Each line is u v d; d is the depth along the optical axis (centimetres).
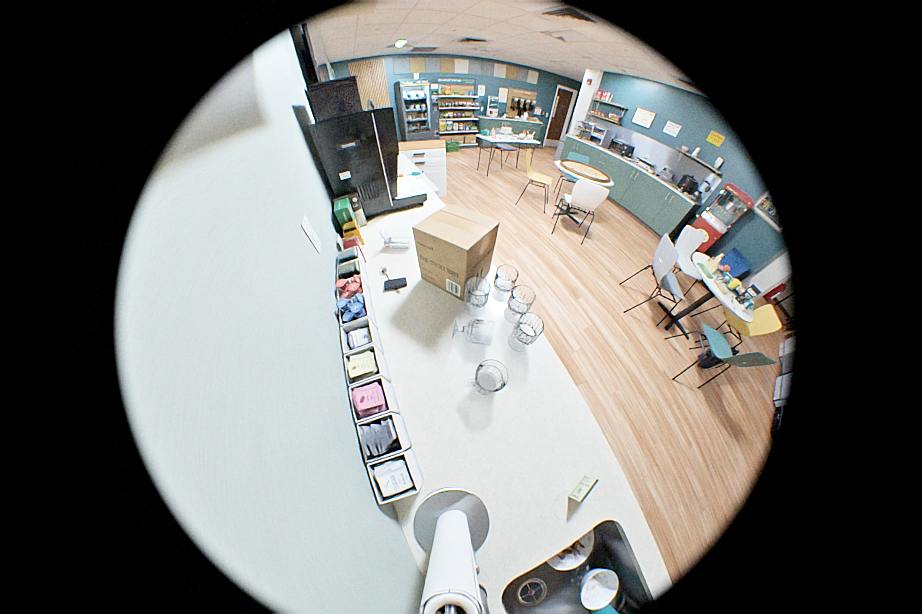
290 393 24.4
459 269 57.2
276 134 32.4
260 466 14.0
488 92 370.2
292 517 14.1
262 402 18.4
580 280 195.3
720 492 75.1
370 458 38.1
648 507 85.1
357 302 54.4
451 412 51.3
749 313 89.2
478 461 44.7
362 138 64.5
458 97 365.0
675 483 89.9
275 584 7.4
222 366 14.3
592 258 216.8
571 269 203.7
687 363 142.7
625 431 116.8
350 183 79.2
